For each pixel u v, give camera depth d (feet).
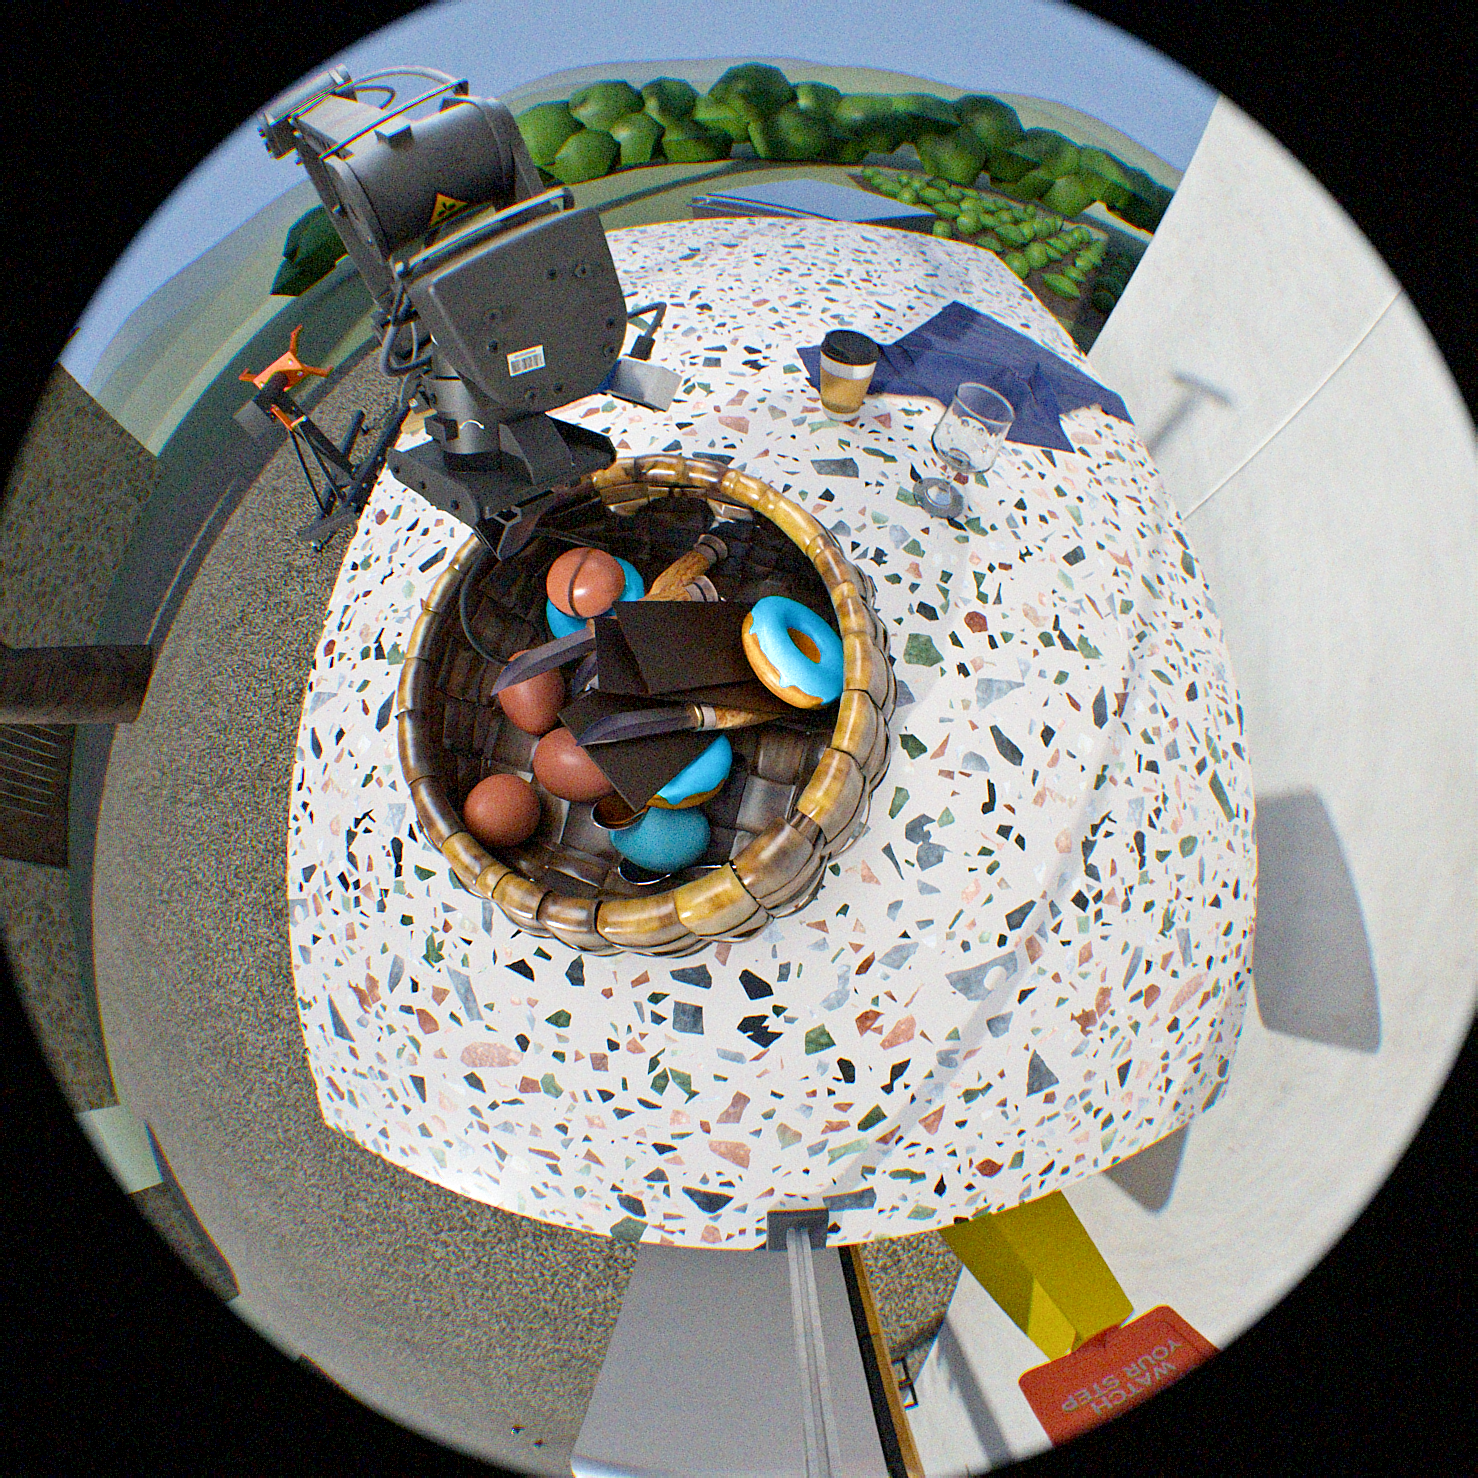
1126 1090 0.917
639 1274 1.691
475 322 0.285
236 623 4.901
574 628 1.176
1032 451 1.533
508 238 0.233
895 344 1.639
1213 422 1.232
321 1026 0.991
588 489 1.037
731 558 1.344
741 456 1.497
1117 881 1.119
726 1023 1.065
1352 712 0.738
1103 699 1.264
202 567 5.471
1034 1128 0.921
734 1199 0.904
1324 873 0.823
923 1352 1.871
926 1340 2.003
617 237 2.237
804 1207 0.890
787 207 2.551
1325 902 0.779
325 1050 0.965
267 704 4.473
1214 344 0.972
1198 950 1.028
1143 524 1.457
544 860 1.125
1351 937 0.569
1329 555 0.762
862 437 1.523
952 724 1.252
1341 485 0.577
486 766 1.218
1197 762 1.201
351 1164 2.773
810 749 1.205
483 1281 2.353
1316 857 0.890
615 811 1.007
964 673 1.288
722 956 1.111
